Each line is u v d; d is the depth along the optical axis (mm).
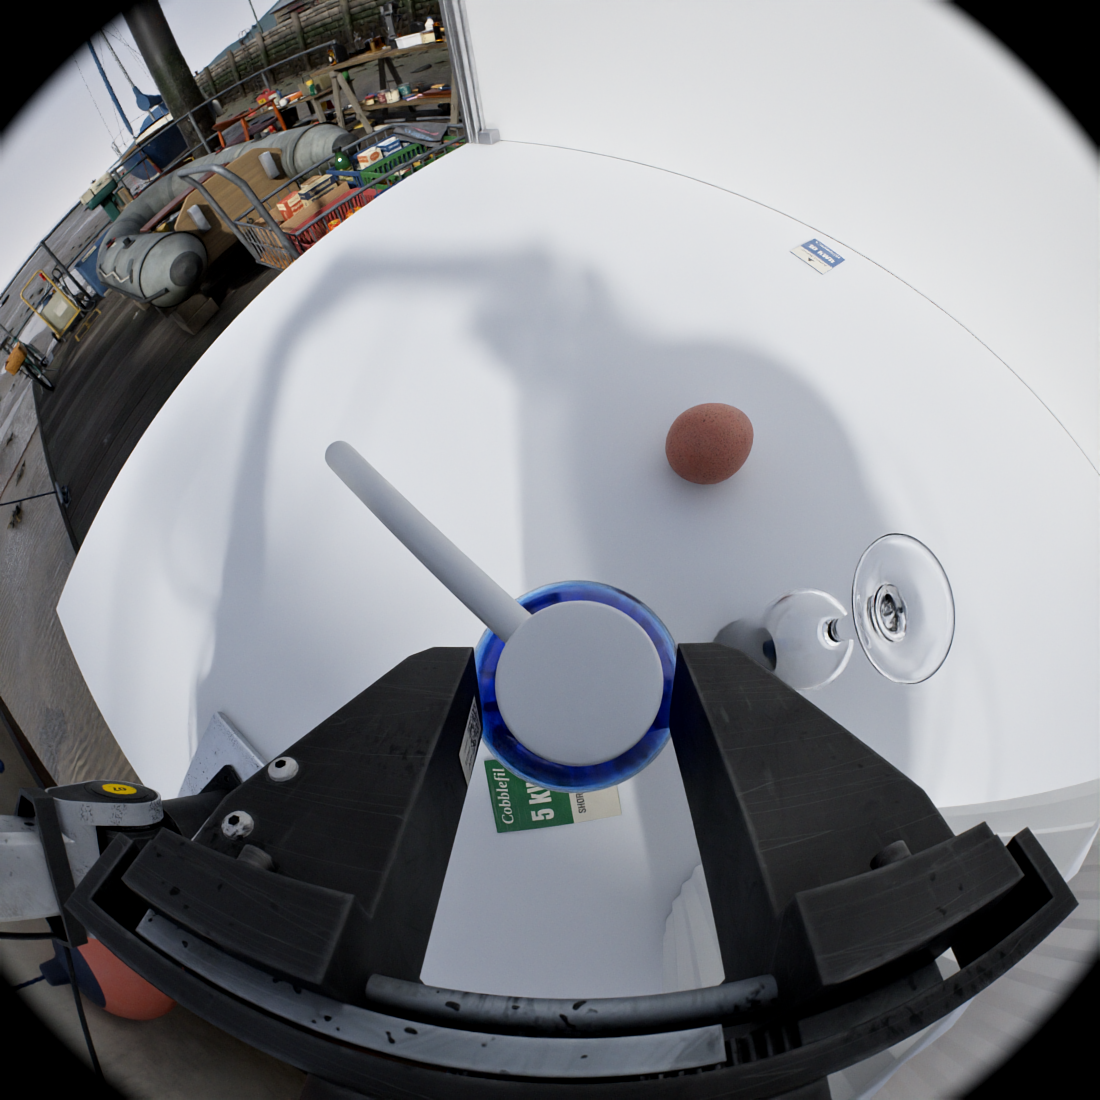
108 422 1544
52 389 1821
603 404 363
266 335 433
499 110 502
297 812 55
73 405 1693
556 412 363
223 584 337
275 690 307
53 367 2008
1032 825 54
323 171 1398
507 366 382
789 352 375
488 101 488
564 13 278
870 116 234
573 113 465
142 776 283
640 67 340
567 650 72
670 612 309
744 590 310
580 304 403
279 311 445
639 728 67
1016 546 296
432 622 317
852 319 391
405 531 82
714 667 92
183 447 393
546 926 244
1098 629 245
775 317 391
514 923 246
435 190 510
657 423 355
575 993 222
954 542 306
